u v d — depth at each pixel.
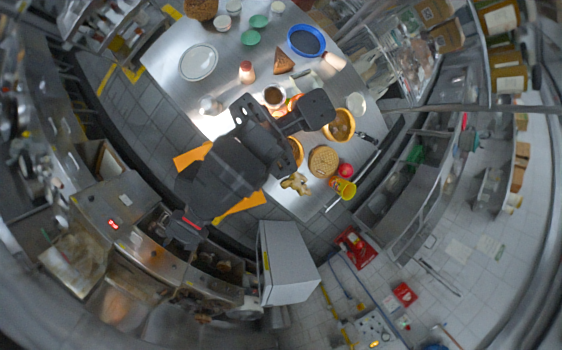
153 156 1.070
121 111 0.831
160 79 0.356
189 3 0.211
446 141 1.401
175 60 0.351
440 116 1.434
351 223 1.873
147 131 0.991
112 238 0.398
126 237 0.498
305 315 1.259
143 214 0.755
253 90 0.461
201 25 0.330
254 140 0.132
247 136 0.131
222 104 0.450
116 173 0.806
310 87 0.499
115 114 0.809
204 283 0.757
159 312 0.539
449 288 0.395
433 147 1.539
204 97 0.357
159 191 1.173
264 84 0.463
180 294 0.647
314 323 1.083
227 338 0.736
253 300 1.089
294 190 0.595
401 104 1.565
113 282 0.395
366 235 1.743
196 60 0.373
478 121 0.881
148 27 0.556
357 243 1.566
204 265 1.296
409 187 1.170
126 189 0.721
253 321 1.164
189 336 0.523
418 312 0.480
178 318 0.624
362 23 0.303
